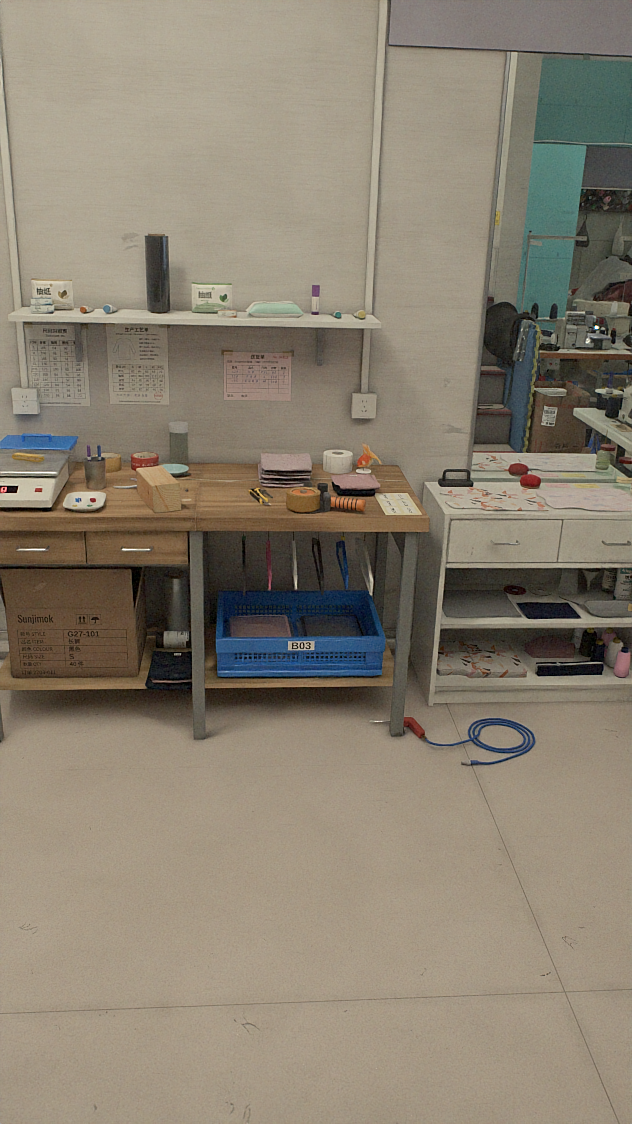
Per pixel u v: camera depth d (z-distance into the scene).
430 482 3.477
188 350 3.274
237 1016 2.093
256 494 3.023
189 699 3.398
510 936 2.347
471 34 2.966
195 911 2.395
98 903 2.411
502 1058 2.011
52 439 3.242
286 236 3.158
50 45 2.897
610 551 3.231
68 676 3.186
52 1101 1.884
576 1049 2.038
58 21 2.875
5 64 2.907
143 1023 2.067
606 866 2.607
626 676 3.476
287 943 2.302
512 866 2.595
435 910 2.425
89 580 3.037
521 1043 2.048
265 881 2.508
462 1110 1.893
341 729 3.237
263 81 2.979
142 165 3.043
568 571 3.612
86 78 2.938
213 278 3.191
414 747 3.145
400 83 3.011
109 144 3.013
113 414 3.338
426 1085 1.944
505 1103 1.911
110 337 3.236
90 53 2.914
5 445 3.147
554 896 2.487
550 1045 2.046
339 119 3.037
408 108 3.040
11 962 2.219
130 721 3.245
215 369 3.306
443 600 3.464
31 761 3.000
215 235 3.140
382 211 3.152
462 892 2.491
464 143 3.093
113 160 3.031
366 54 2.973
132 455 3.295
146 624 3.482
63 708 3.312
